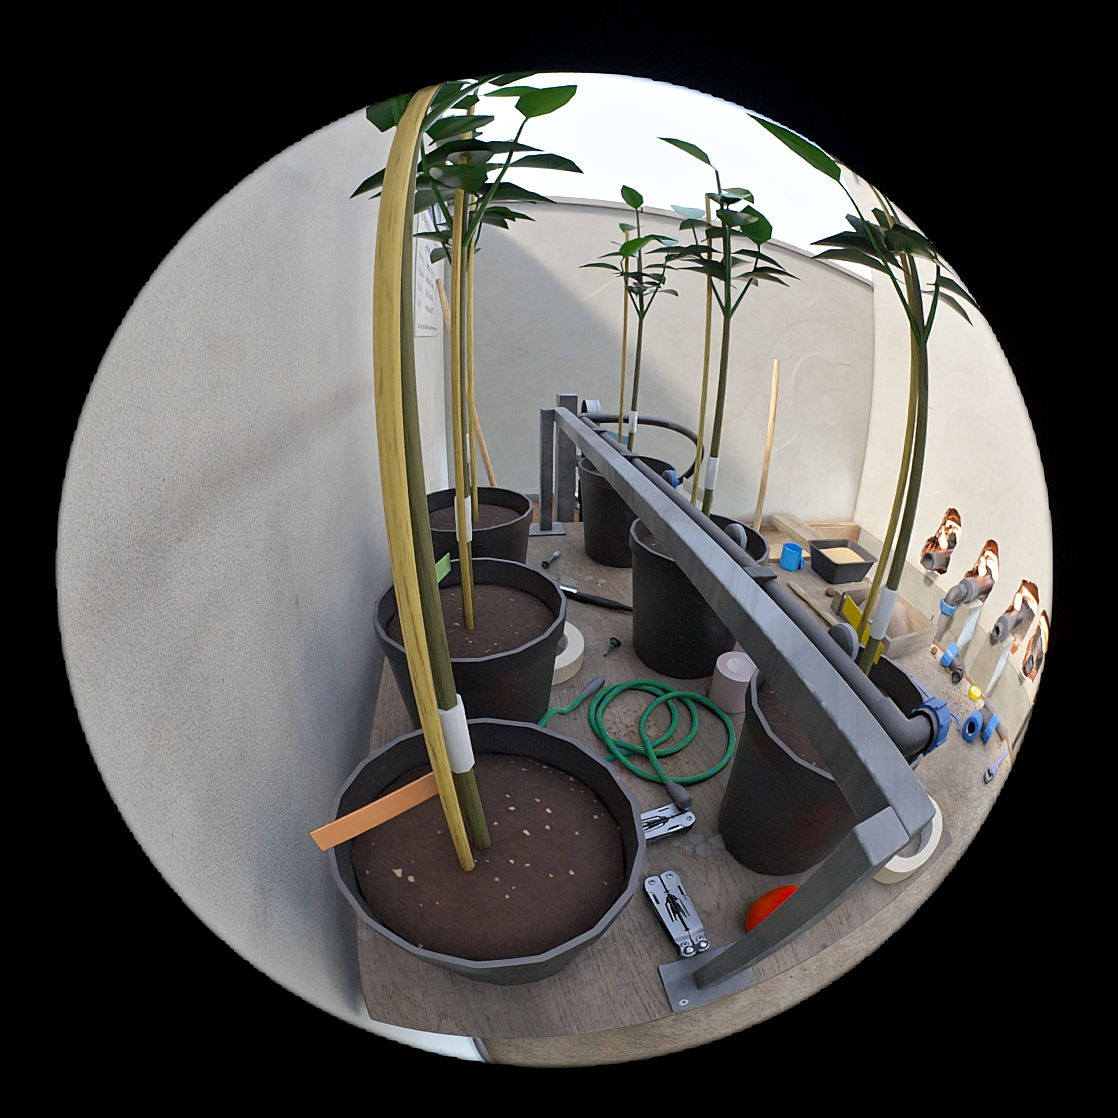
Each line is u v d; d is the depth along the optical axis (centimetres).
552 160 24.4
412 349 11.3
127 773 9.5
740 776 33.0
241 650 24.9
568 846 23.0
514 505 68.9
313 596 40.3
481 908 19.1
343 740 43.8
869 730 16.8
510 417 247.3
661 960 25.8
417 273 104.9
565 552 89.2
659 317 232.0
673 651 56.0
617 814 25.2
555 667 56.2
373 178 22.4
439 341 196.6
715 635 53.9
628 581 79.9
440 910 18.7
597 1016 20.6
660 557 50.9
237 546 25.4
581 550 90.0
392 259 9.2
